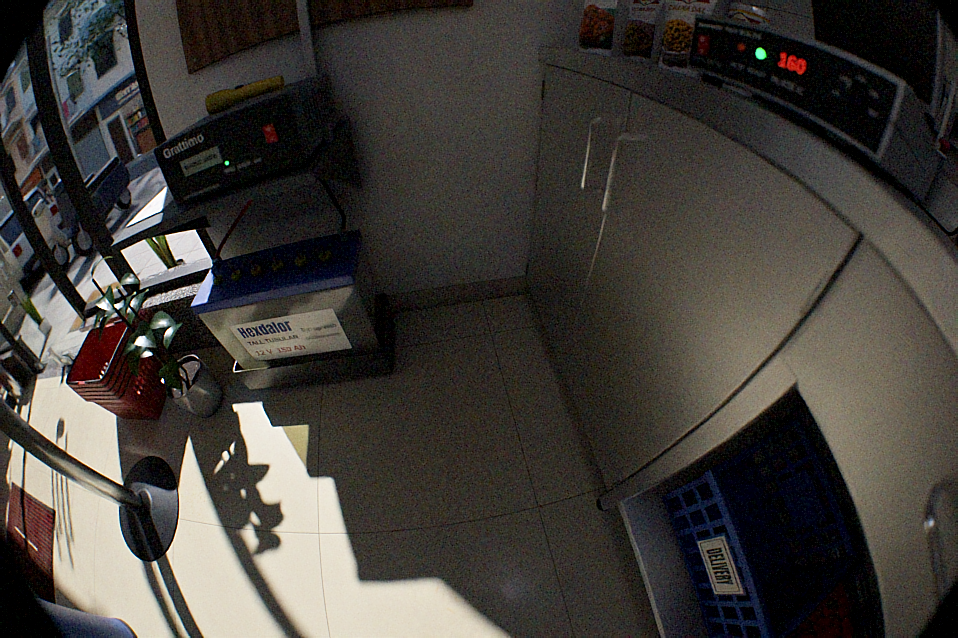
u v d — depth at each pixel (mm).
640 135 388
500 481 788
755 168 223
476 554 652
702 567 429
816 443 557
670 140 333
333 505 713
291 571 563
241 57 454
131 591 301
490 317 1186
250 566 542
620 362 566
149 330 533
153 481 610
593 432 722
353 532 669
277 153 399
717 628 346
